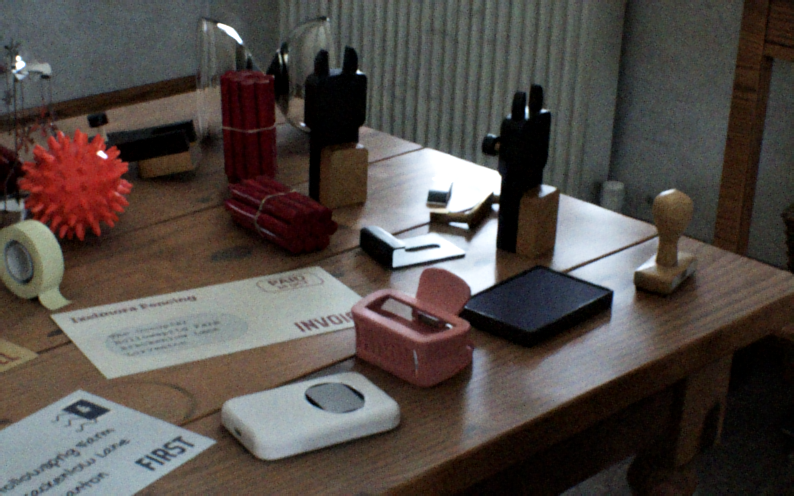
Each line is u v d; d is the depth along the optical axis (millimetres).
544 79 2935
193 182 1386
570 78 2890
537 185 1264
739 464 2482
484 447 963
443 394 1023
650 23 2870
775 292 1210
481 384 1039
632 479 1288
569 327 1129
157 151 1375
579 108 2887
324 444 945
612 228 1326
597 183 2962
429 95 3152
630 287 1206
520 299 1146
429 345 1014
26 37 3424
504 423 989
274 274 1197
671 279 1185
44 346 1063
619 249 1282
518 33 2954
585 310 1140
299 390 986
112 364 1040
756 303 1188
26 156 1432
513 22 2950
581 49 2849
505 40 2981
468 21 3038
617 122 2977
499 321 1106
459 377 1047
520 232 1252
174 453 932
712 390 1251
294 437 932
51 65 3493
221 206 1333
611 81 2897
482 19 3011
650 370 1084
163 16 3683
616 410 1066
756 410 2659
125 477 903
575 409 1027
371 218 1322
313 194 1358
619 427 1185
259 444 926
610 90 2904
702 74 2815
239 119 1343
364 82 1336
